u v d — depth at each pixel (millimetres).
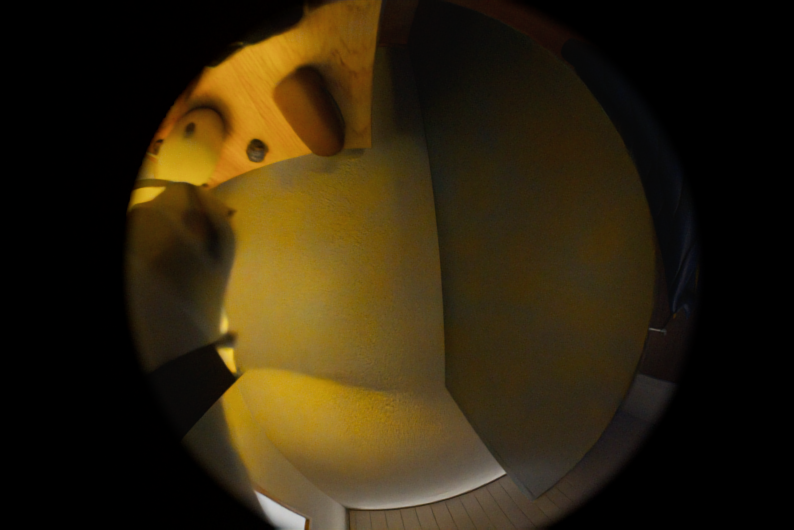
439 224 295
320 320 280
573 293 75
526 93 64
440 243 300
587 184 54
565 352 76
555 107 50
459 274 237
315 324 278
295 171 264
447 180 240
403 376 312
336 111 149
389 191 306
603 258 53
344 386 286
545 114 61
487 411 158
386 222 306
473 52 81
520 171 105
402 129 311
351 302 293
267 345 252
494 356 158
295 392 261
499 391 142
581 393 54
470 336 212
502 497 262
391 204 307
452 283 263
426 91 247
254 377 237
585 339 62
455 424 340
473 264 198
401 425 310
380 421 300
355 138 216
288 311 266
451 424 338
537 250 104
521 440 90
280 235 262
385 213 305
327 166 279
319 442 262
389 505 289
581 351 64
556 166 72
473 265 198
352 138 215
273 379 250
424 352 321
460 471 357
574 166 59
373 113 296
